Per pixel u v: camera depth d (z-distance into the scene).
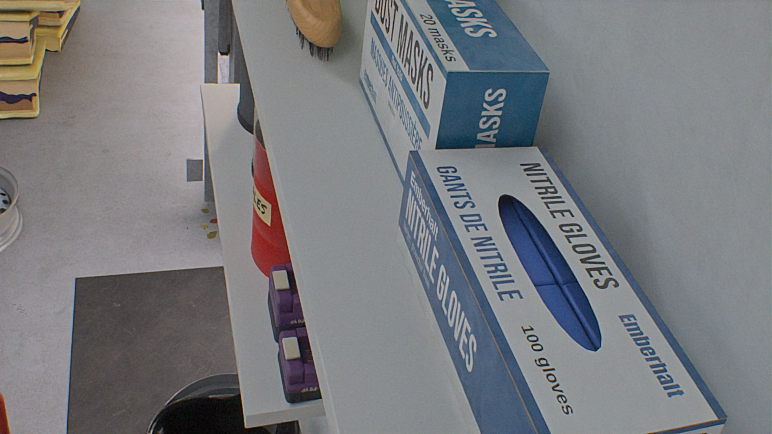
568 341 0.441
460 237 0.495
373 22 0.720
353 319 0.525
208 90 1.455
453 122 0.571
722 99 0.503
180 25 4.402
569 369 0.424
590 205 0.657
